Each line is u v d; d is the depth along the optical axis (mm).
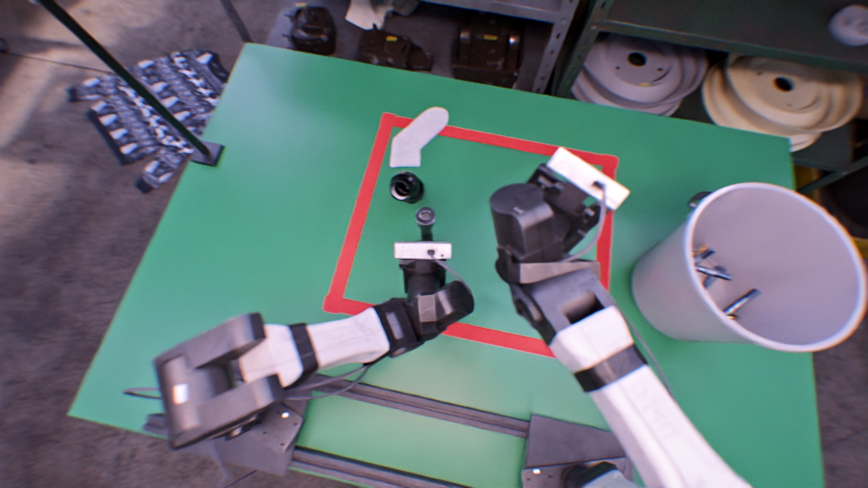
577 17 1410
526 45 1349
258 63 1010
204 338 361
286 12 1388
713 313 572
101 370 762
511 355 778
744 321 752
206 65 1923
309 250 846
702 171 919
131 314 798
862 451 1397
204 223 864
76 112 1833
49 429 1395
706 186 906
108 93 1861
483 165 918
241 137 937
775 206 659
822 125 1162
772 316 700
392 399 726
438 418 713
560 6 927
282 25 1368
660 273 692
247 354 392
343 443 724
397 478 680
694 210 621
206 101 1854
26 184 1709
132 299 808
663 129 956
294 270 831
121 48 1960
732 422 742
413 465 714
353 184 899
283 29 1362
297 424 692
